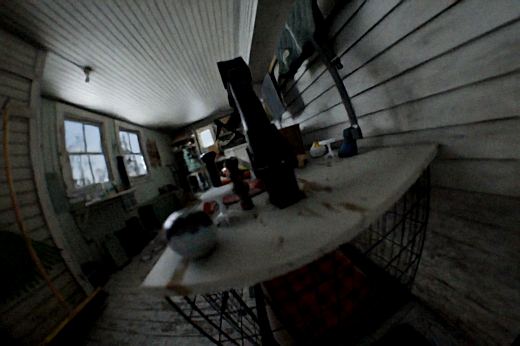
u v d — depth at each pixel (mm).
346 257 519
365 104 367
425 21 100
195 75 1969
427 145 188
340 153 407
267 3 334
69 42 385
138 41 854
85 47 523
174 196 2765
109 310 331
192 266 131
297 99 811
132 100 1665
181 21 908
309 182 319
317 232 141
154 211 1870
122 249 907
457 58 83
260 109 299
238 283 107
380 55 243
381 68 257
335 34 338
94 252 753
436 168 184
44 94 484
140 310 398
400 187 138
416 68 170
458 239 115
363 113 386
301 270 589
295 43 391
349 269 451
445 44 90
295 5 287
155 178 2751
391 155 247
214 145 4048
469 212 102
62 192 643
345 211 155
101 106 1292
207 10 906
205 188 3408
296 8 293
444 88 126
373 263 440
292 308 372
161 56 1229
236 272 113
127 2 460
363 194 171
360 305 264
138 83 1421
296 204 234
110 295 452
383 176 187
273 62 648
